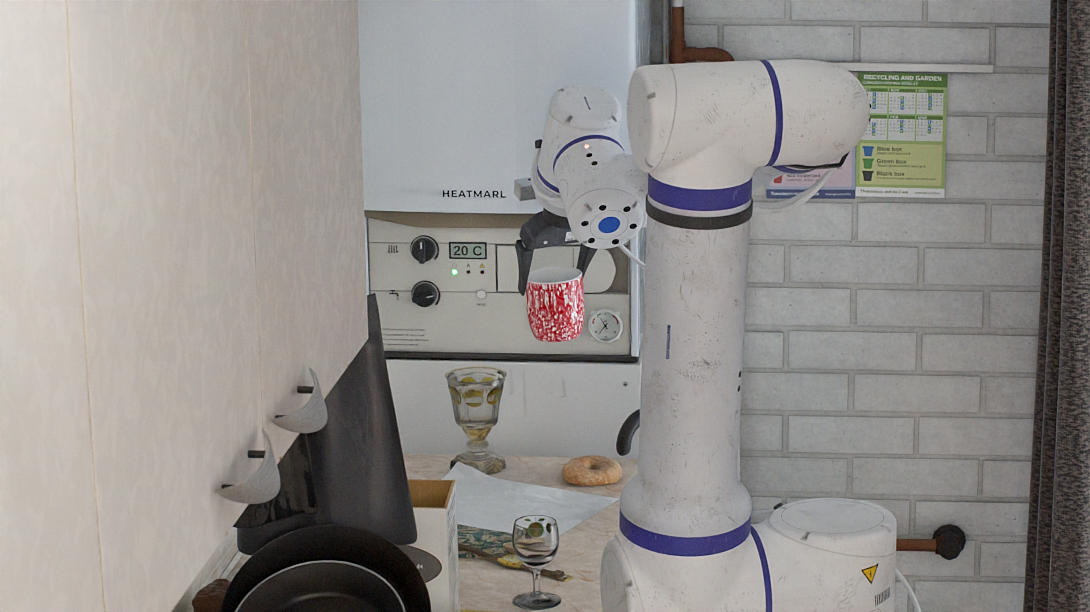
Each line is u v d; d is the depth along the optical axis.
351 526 2.789
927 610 4.297
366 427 2.823
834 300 4.178
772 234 4.162
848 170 4.113
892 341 4.183
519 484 3.726
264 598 2.767
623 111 3.799
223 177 2.073
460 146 3.831
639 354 3.943
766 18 4.076
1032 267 4.122
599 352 3.932
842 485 4.261
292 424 2.265
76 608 1.681
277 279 2.279
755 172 2.982
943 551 4.208
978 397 4.191
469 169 3.838
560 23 3.766
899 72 4.068
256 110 2.184
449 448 3.987
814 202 4.145
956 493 4.238
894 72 4.069
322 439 2.806
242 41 2.127
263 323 2.227
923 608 4.297
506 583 3.322
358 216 2.655
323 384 2.490
